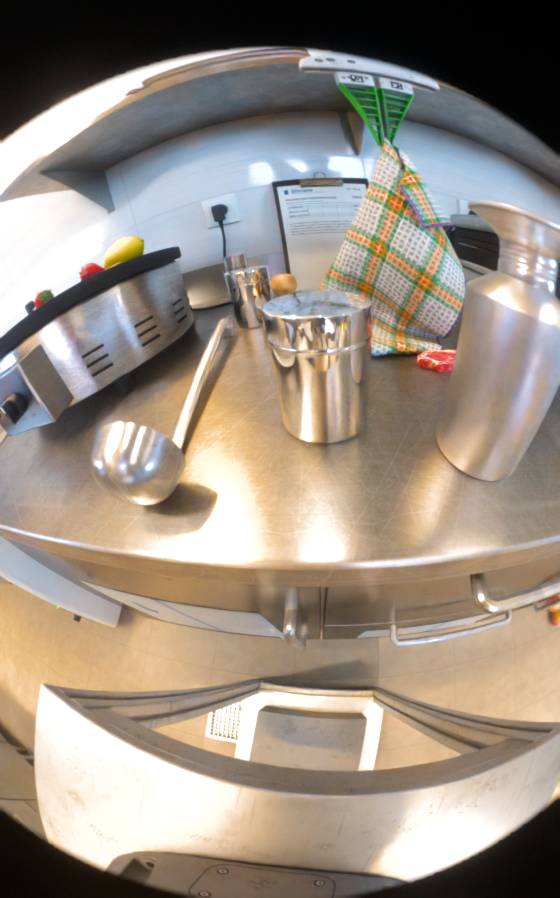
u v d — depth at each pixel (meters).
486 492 0.146
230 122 0.200
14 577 0.488
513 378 0.095
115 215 0.398
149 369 0.359
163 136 0.198
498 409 0.113
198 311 0.554
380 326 0.303
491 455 0.134
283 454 0.198
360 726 0.456
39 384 0.226
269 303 0.152
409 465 0.173
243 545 0.156
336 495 0.168
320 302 0.137
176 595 0.345
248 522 0.166
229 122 0.200
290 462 0.192
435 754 0.437
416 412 0.206
